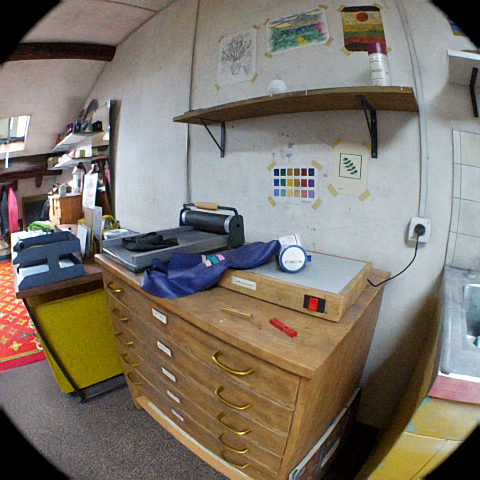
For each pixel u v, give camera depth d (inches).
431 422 10.86
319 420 22.86
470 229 24.71
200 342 24.04
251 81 42.56
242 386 21.43
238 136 46.54
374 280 30.36
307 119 37.68
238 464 25.31
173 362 28.49
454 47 19.77
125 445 34.31
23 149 105.21
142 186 69.98
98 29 59.53
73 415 37.60
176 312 24.42
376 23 26.25
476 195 23.49
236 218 42.54
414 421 11.73
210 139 51.02
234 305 24.78
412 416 11.96
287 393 18.21
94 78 88.98
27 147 105.93
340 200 36.79
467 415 9.04
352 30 29.08
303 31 34.12
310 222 40.45
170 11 54.20
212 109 38.80
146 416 43.28
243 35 41.50
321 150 37.28
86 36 61.51
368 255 35.22
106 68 83.29
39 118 91.85
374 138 31.63
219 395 21.98
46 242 41.80
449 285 21.27
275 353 17.58
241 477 28.22
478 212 23.62
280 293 24.17
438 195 27.45
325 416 24.50
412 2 20.83
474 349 11.05
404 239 31.49
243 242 44.70
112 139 80.80
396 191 31.27
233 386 22.18
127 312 34.53
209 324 21.50
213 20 45.36
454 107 23.14
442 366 10.57
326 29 31.62
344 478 28.17
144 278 26.81
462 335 12.92
